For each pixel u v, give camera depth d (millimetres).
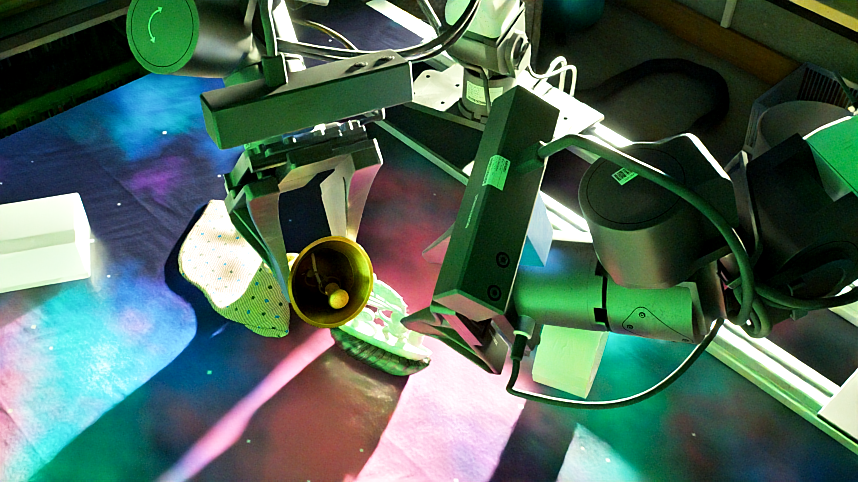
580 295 510
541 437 806
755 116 2368
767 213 490
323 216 1005
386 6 1327
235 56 579
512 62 976
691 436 808
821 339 888
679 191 428
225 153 1080
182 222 995
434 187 1041
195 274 936
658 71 2713
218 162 1068
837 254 475
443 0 1817
